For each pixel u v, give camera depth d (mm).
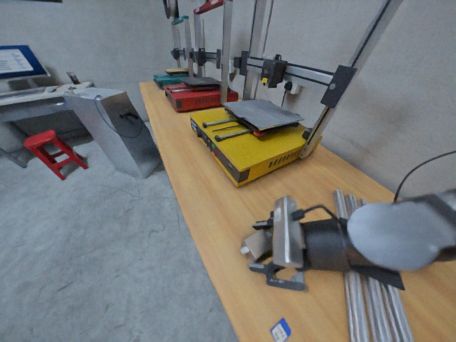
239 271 237
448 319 183
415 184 370
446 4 217
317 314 194
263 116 420
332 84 275
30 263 717
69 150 1190
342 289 220
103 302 653
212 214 317
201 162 443
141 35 1476
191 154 468
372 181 451
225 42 565
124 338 567
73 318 586
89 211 1028
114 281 731
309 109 606
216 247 265
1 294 591
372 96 394
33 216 931
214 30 961
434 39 249
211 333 621
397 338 166
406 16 270
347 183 430
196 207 327
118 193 1185
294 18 492
